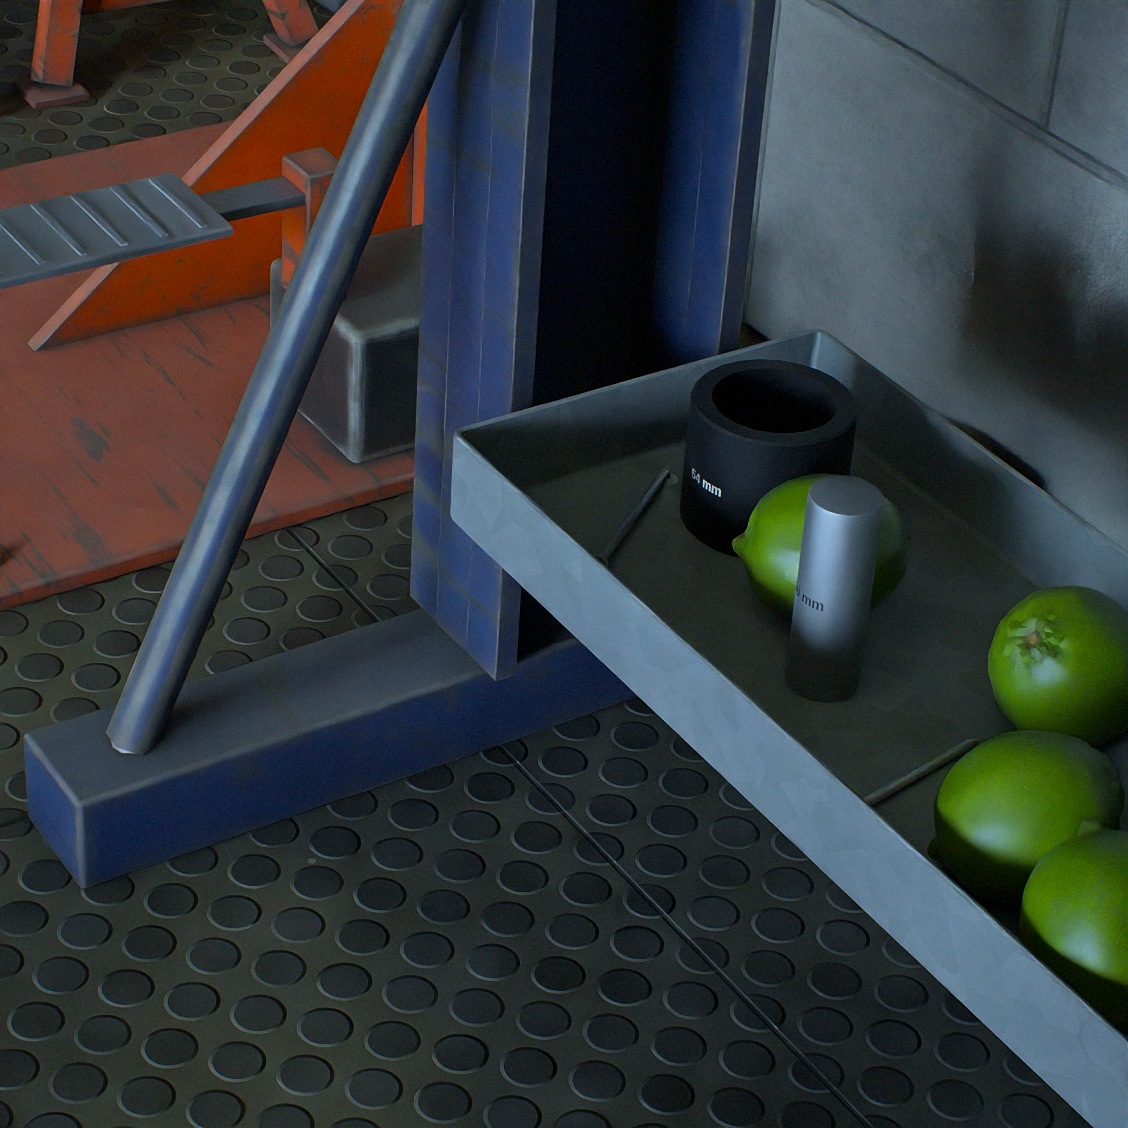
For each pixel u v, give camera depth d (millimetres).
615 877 1285
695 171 1266
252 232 1663
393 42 1154
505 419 1219
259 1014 1198
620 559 1206
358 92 1653
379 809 1316
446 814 1316
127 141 1879
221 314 1669
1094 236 1427
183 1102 1153
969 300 1526
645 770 1352
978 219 1501
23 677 1384
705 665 1079
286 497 1509
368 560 1486
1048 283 1467
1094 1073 936
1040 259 1467
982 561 1221
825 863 1043
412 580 1366
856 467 1279
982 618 1185
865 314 1609
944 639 1171
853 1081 1185
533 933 1250
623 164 1292
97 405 1576
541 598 1177
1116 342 1434
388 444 1542
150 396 1587
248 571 1471
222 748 1266
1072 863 963
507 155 1180
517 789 1334
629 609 1117
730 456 1187
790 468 1184
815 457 1185
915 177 1537
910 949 1010
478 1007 1209
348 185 1168
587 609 1146
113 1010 1195
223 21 2050
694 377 1270
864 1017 1218
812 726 1116
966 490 1237
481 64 1178
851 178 1586
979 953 974
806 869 1298
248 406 1206
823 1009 1221
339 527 1510
